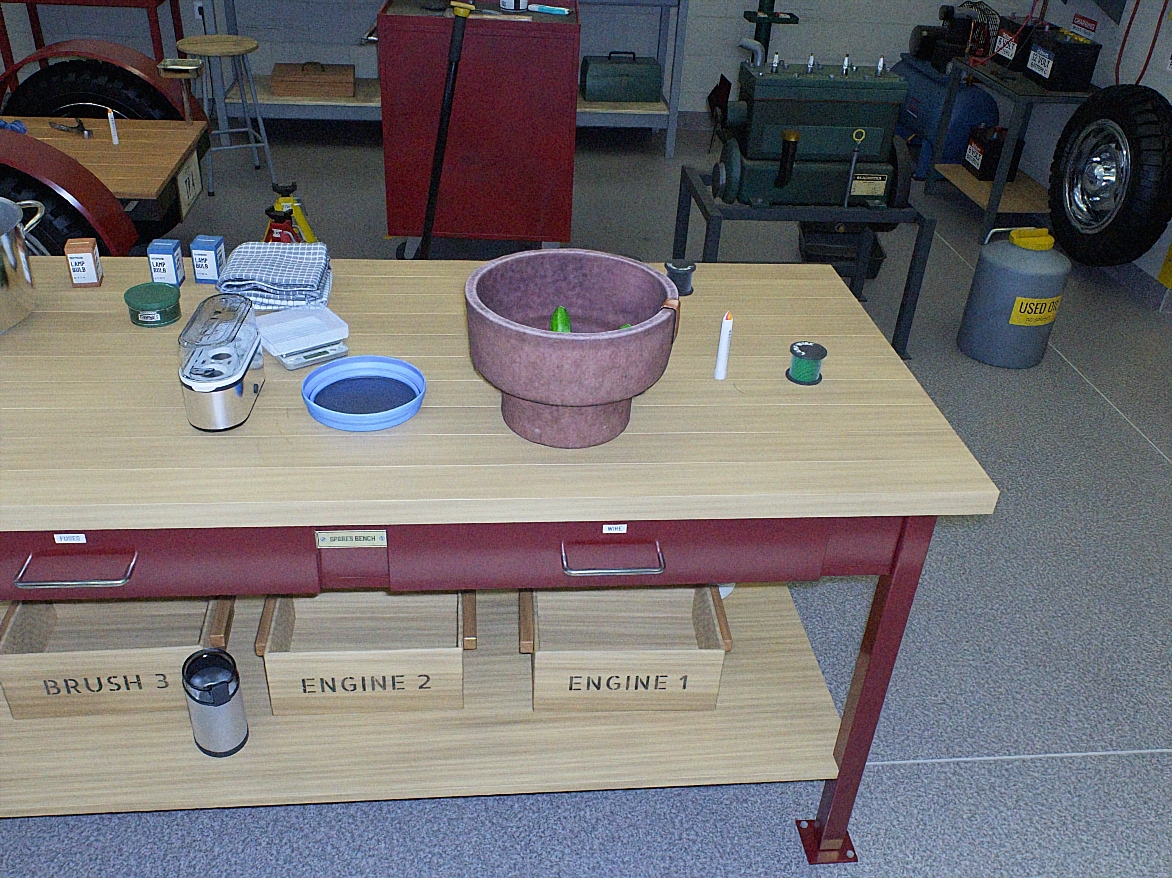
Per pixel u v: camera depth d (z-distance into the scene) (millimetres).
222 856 1877
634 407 1600
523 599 1980
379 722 1872
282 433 1485
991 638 2477
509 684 1967
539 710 1908
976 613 2550
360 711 1885
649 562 1519
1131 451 3237
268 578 1466
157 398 1547
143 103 3828
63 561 1416
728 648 1924
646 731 1888
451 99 3229
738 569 1544
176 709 1869
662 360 1434
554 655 1837
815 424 1586
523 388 1393
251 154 5198
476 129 3795
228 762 1780
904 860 1946
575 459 1469
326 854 1892
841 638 2449
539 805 2007
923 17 5792
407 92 3717
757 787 2071
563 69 3691
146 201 3174
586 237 4500
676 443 1519
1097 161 4149
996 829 2016
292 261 1843
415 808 1986
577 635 2076
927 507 1461
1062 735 2230
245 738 1808
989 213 4595
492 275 1515
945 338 3846
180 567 1440
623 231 4583
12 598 1440
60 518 1328
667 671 1876
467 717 1893
